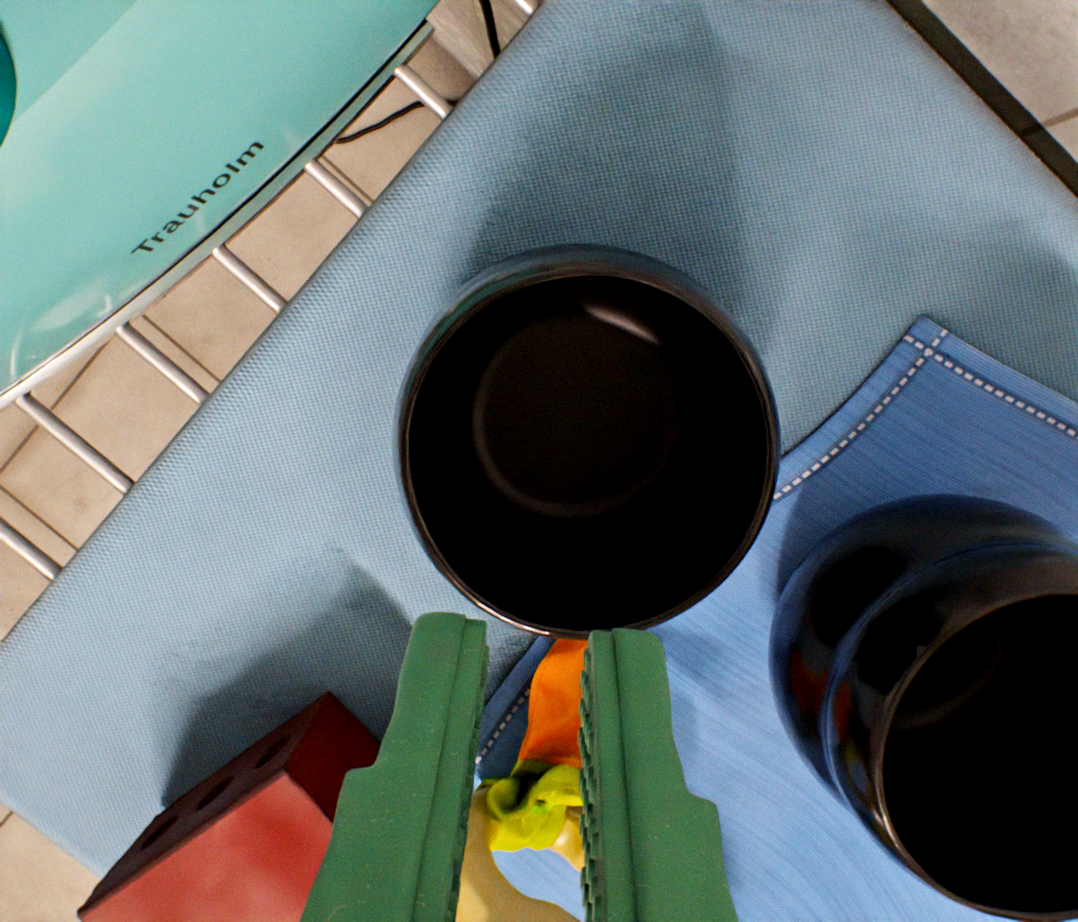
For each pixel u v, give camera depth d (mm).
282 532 275
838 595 219
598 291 249
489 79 255
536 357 259
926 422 265
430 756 105
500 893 225
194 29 202
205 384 1109
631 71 252
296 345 265
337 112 265
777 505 269
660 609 188
